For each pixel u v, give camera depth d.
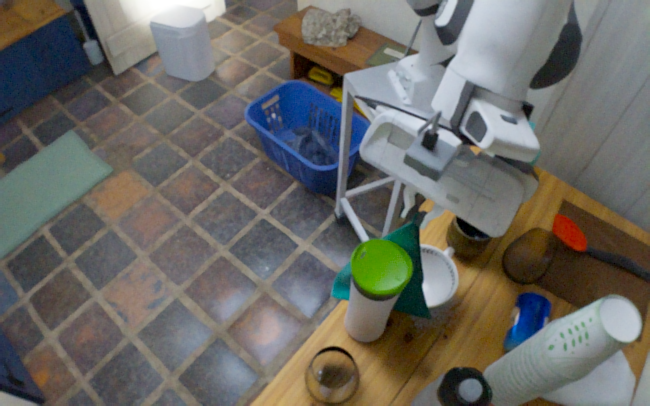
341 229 1.849
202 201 1.931
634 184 0.842
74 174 2.015
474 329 0.715
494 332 0.711
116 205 1.913
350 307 0.637
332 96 2.178
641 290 0.752
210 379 1.462
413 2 0.872
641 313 0.723
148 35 2.496
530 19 0.336
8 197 1.924
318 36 1.903
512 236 0.829
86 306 1.614
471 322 0.723
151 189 1.973
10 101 2.204
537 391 0.524
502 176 0.423
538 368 0.485
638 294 0.747
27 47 2.119
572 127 0.869
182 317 1.599
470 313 0.733
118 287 1.667
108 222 1.858
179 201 1.930
